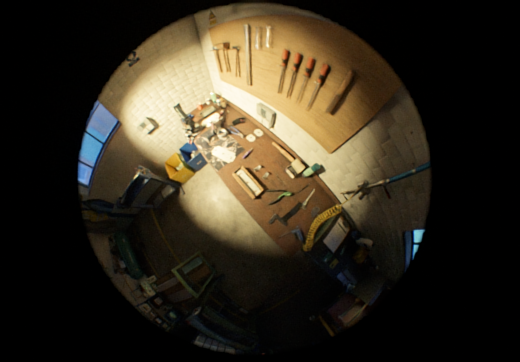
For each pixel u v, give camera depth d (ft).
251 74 1.929
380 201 1.326
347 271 2.164
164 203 5.722
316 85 1.173
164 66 1.565
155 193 5.907
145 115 2.522
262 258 4.902
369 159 1.250
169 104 3.084
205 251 4.966
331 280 3.986
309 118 1.828
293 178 3.122
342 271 2.181
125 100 1.287
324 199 2.922
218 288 3.792
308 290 4.040
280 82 1.583
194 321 1.171
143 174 3.086
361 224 2.212
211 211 5.653
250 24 0.601
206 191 5.982
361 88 0.635
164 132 3.916
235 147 3.432
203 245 5.070
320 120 1.651
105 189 2.066
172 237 5.097
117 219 3.467
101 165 1.500
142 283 2.330
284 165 3.243
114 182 2.595
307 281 4.290
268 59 1.298
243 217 5.573
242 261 4.849
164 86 2.276
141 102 1.972
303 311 3.348
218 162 3.282
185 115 2.587
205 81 3.388
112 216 2.924
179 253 4.812
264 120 2.933
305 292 4.005
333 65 0.686
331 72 0.804
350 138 1.400
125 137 2.247
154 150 4.098
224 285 4.318
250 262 4.834
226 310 3.575
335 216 2.616
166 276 2.186
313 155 2.591
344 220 2.497
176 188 6.028
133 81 1.040
